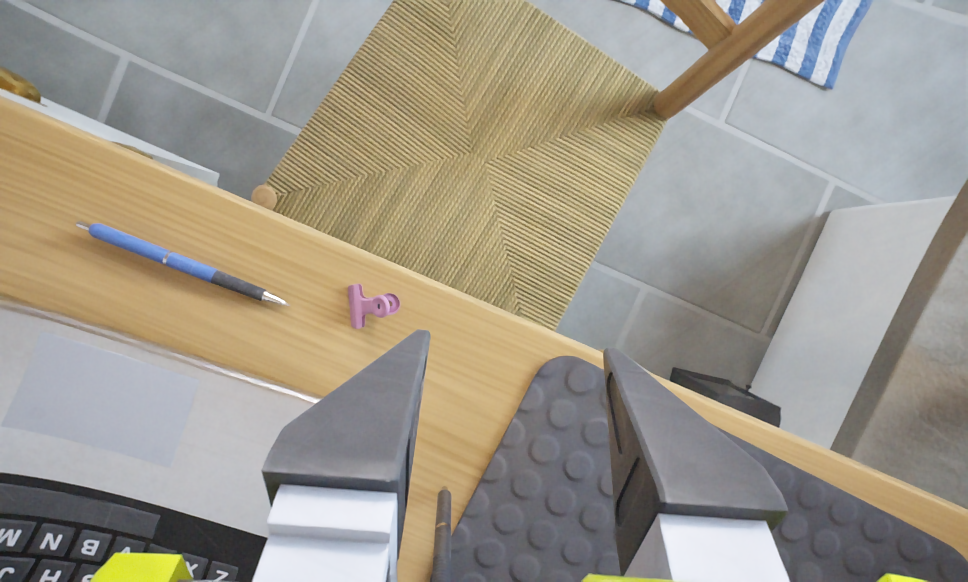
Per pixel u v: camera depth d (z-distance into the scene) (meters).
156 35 1.058
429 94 0.662
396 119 0.660
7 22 1.043
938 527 0.423
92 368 0.356
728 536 0.108
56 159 0.360
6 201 0.360
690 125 1.142
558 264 0.688
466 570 0.397
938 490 0.849
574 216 0.684
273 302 0.370
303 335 0.379
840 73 1.156
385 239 0.670
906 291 0.868
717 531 0.109
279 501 0.104
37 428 0.356
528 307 0.689
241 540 0.371
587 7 1.109
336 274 0.378
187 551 0.369
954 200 0.863
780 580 0.102
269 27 1.070
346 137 0.657
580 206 0.683
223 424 0.365
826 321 1.042
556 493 0.397
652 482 0.115
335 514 0.103
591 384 0.393
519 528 0.398
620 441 0.142
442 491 0.379
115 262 0.367
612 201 0.688
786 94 1.151
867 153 1.174
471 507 0.394
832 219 1.152
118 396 0.358
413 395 0.131
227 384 0.363
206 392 0.362
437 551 0.307
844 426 0.872
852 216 1.095
